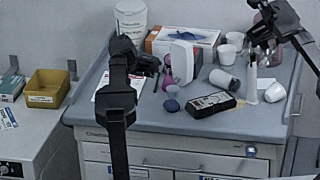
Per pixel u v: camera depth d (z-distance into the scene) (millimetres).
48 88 3214
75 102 2738
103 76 2865
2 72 3413
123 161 2090
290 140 2909
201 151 2636
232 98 2658
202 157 2646
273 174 2635
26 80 3284
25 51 3337
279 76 2834
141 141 2670
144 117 2642
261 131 2546
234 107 2670
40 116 3047
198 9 3072
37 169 2858
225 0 3030
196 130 2585
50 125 2992
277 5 2176
